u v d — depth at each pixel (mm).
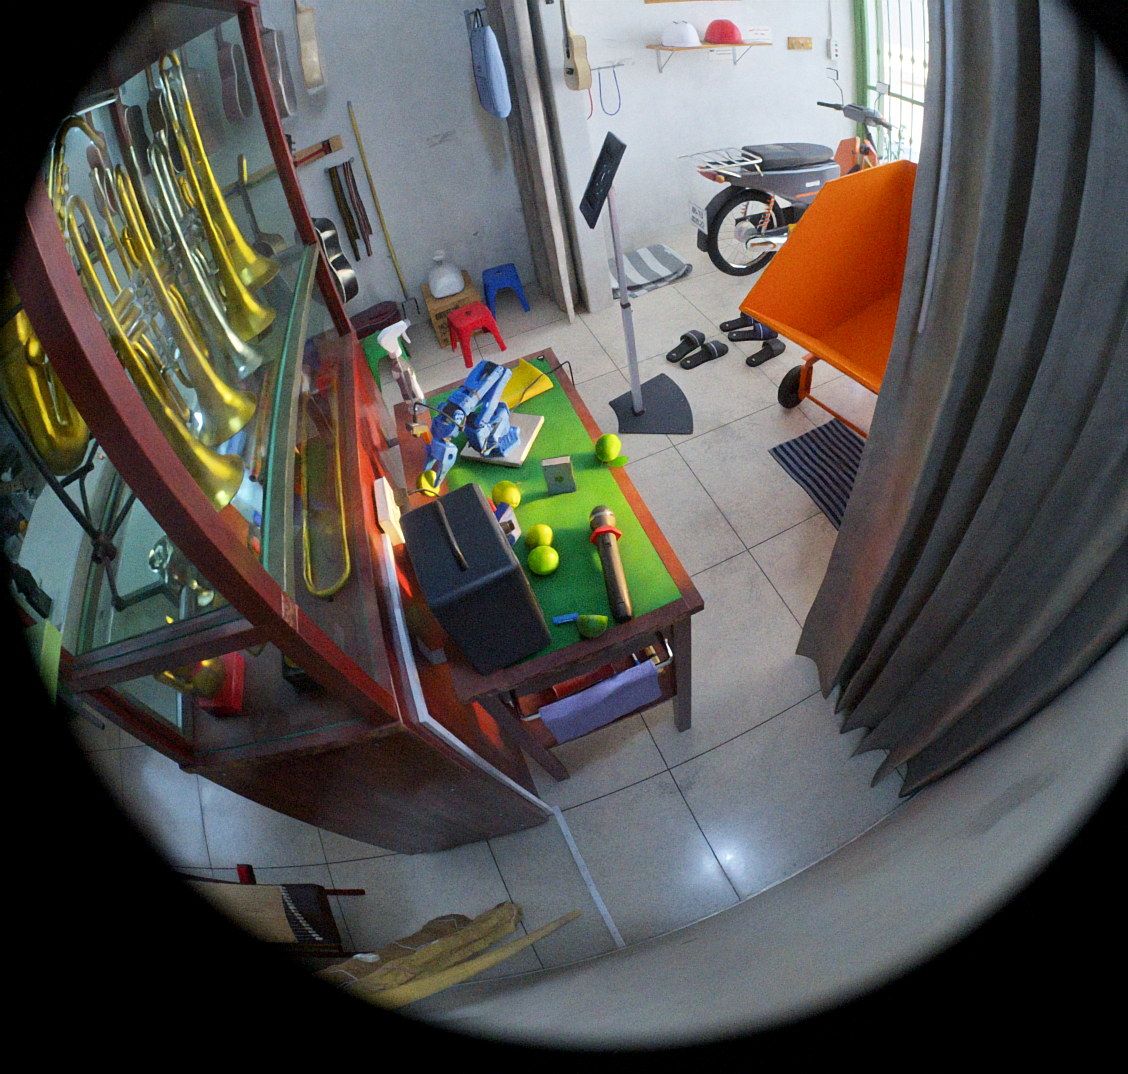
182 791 1336
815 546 1977
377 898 1151
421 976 566
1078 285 467
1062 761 299
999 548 811
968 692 851
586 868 1247
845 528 1206
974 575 873
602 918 1119
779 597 1852
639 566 1079
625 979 488
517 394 1469
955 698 941
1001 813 317
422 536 853
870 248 2170
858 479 1091
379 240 3072
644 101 3154
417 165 2895
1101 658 562
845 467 2219
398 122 2690
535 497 1239
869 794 1277
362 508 972
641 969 540
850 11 3102
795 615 1790
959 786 695
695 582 1950
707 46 2730
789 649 1703
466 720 1050
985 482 818
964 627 805
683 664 1190
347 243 2994
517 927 1103
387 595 910
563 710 947
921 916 209
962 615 960
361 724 666
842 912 363
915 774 1205
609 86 3017
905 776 1286
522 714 947
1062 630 680
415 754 758
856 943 235
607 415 2635
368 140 2681
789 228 2896
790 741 1469
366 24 2247
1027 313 592
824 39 3213
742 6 2901
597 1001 377
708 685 1659
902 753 1144
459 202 3138
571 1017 317
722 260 3215
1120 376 448
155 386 517
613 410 2655
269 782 687
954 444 878
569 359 2985
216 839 1211
